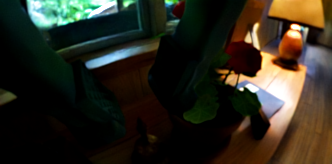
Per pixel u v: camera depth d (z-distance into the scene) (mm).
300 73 538
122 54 393
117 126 61
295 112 940
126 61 372
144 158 233
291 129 795
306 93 1126
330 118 728
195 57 56
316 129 702
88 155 279
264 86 481
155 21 519
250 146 272
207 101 186
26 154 136
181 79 61
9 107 210
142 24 548
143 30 561
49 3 13047
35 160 132
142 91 545
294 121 854
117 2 3452
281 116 333
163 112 414
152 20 531
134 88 517
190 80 66
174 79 63
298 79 493
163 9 515
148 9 516
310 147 594
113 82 455
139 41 512
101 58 380
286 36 559
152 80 84
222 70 623
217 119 223
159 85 78
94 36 801
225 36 54
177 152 289
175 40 63
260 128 276
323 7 2344
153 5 486
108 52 425
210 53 58
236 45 143
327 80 1257
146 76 527
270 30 1242
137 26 945
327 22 2444
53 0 12571
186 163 264
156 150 237
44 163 131
